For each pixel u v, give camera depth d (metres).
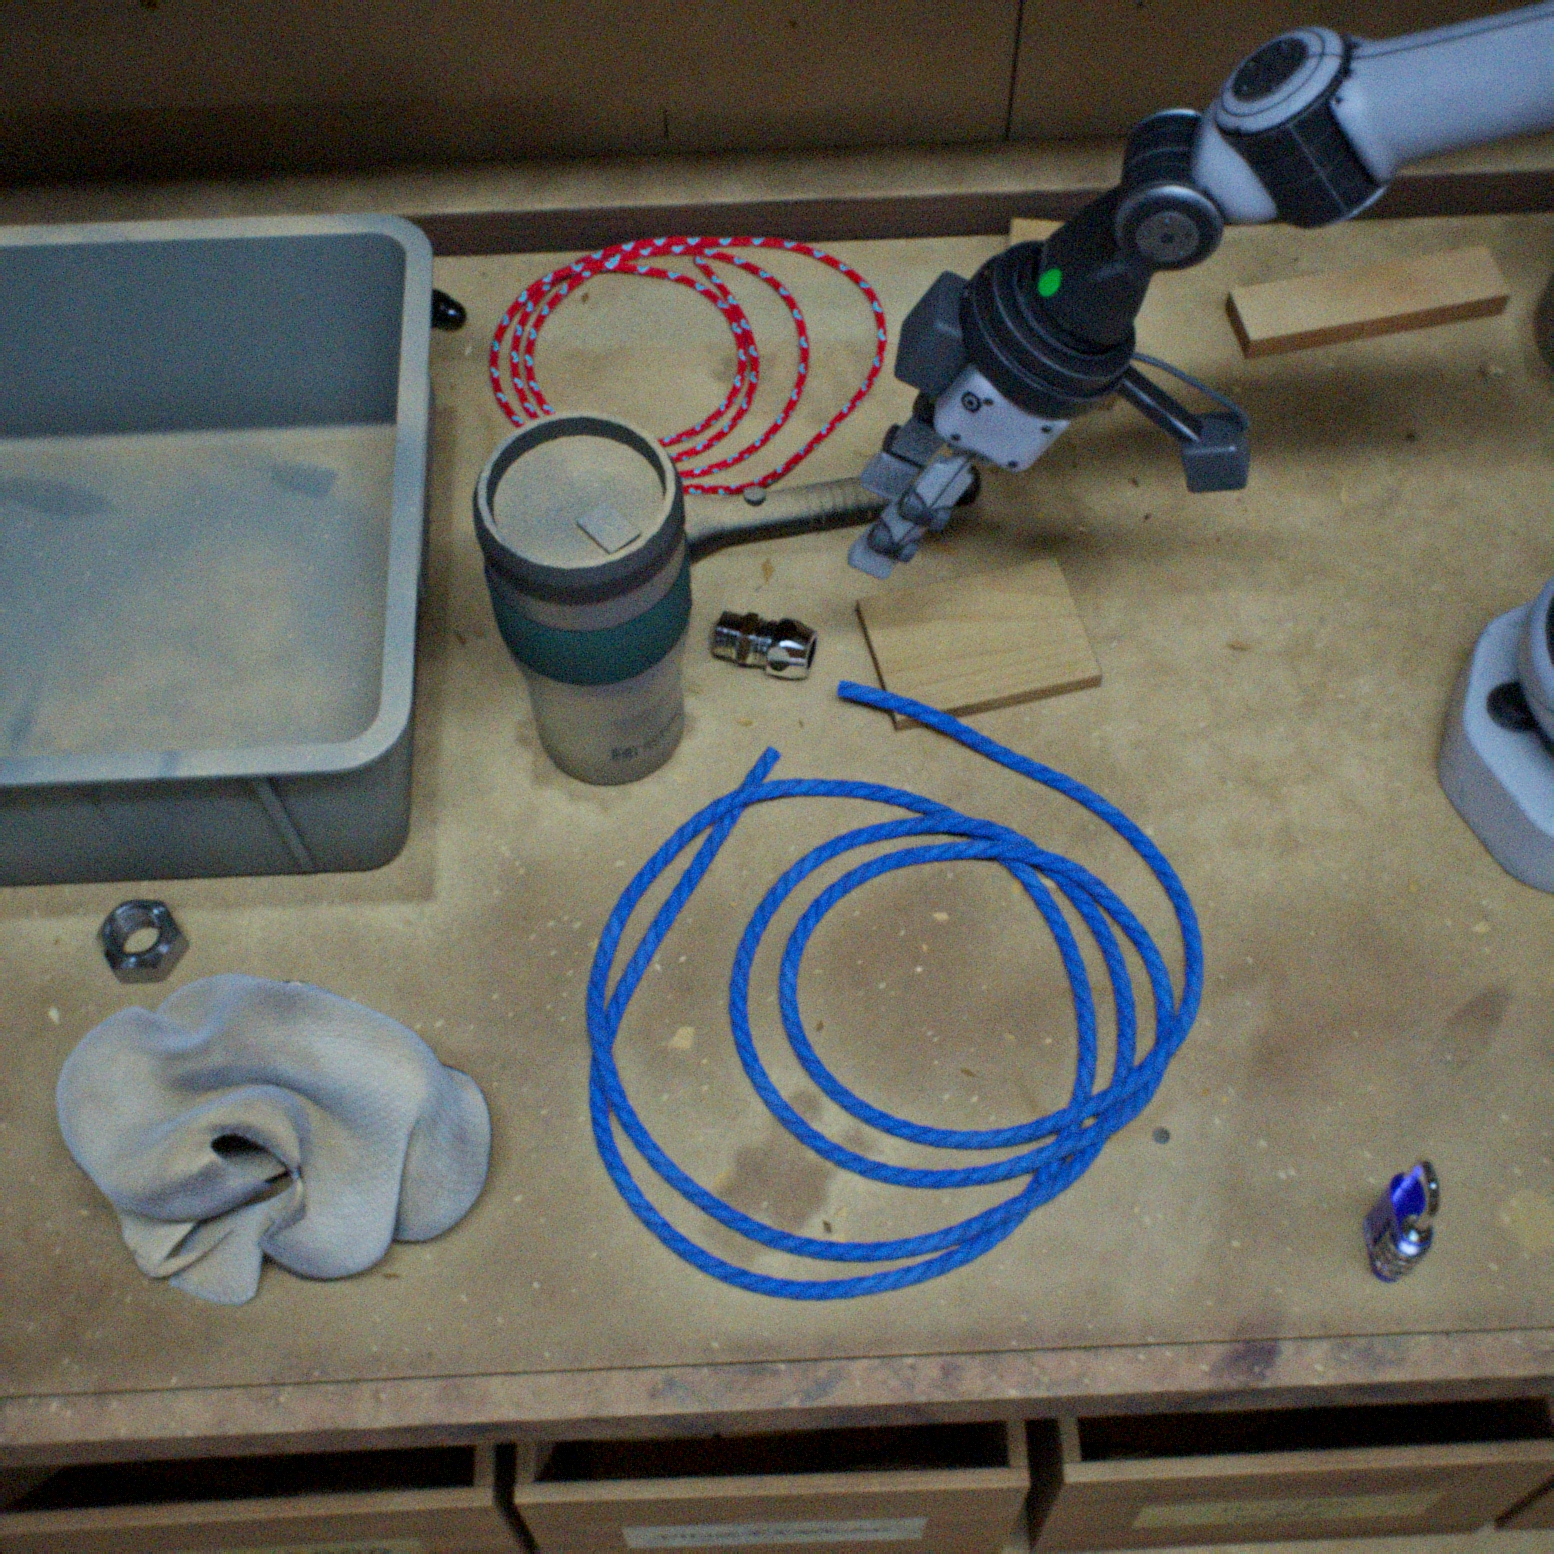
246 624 1.035
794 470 1.083
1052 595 1.028
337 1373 0.860
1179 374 0.827
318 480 1.078
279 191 1.140
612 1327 0.868
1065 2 1.078
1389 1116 0.909
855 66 1.108
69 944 0.956
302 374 1.061
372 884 0.969
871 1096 0.916
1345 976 0.941
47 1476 1.440
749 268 1.144
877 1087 0.918
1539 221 1.160
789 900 0.963
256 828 0.920
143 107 1.112
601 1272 0.879
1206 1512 1.441
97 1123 0.847
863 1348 0.863
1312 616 1.035
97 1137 0.843
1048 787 0.990
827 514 1.046
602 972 0.936
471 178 1.144
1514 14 0.675
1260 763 0.995
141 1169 0.825
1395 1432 1.584
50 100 1.105
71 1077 0.860
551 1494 1.341
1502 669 0.962
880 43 1.095
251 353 1.049
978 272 0.815
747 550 1.058
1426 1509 1.468
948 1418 0.878
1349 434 1.090
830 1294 0.867
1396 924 0.954
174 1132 0.828
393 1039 0.844
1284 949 0.948
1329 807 0.983
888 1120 0.902
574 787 0.993
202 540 1.060
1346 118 0.697
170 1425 0.851
